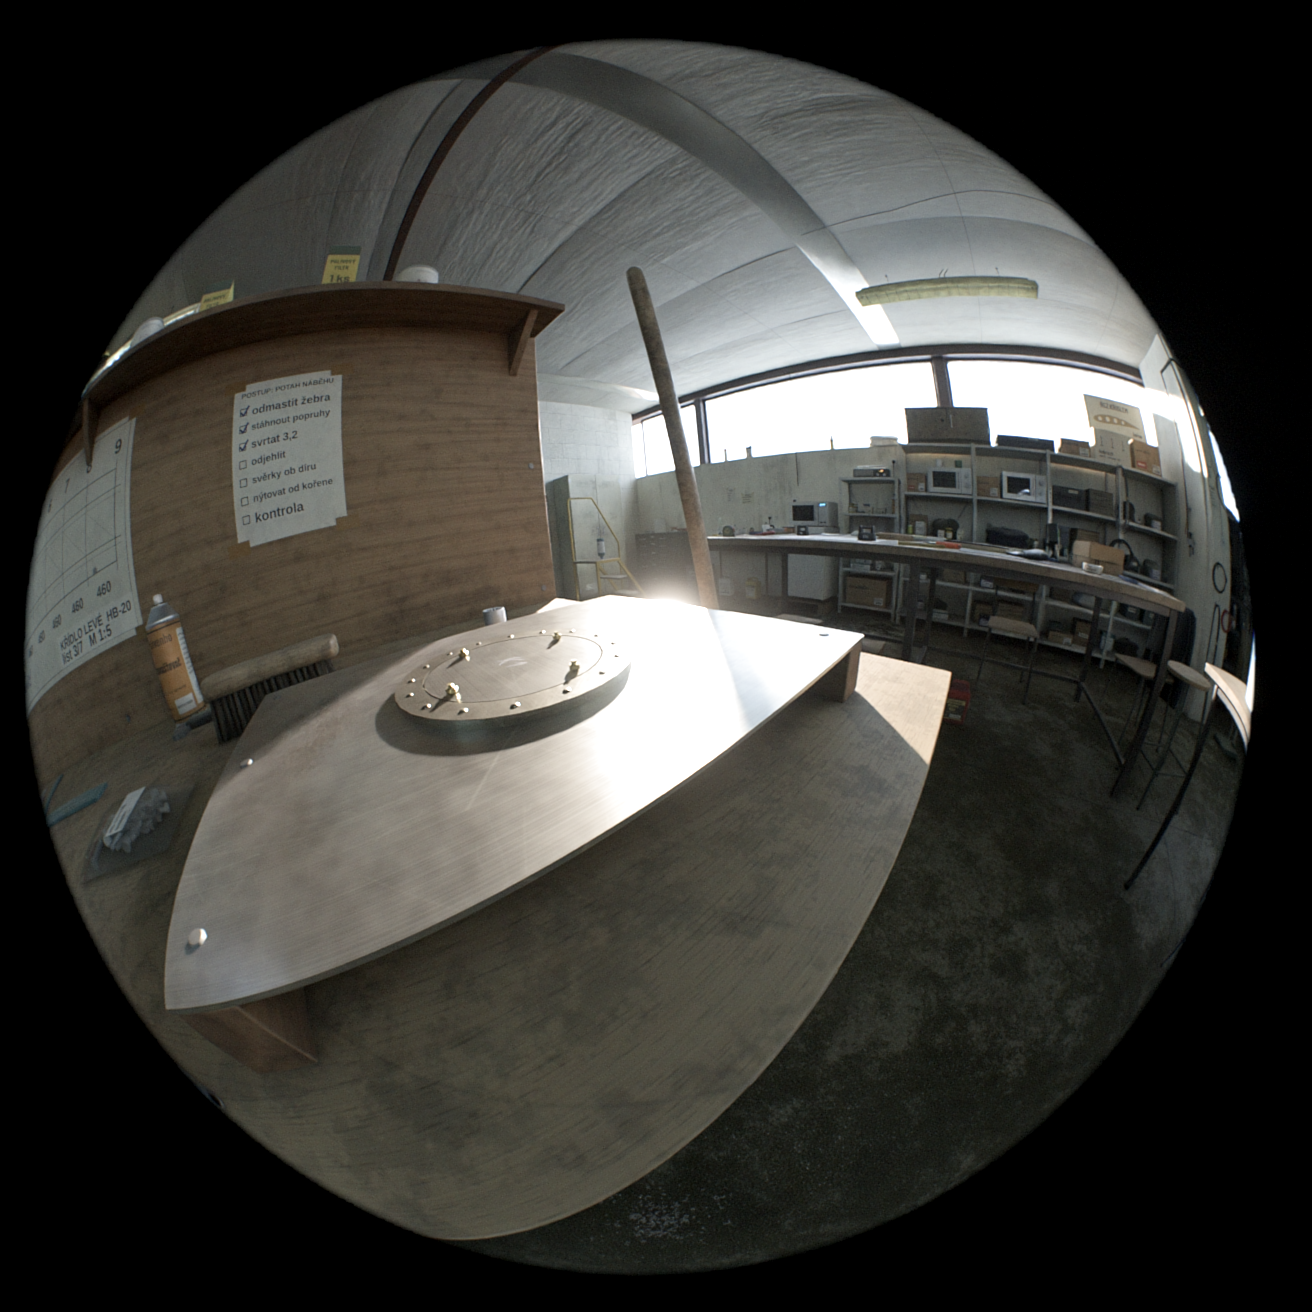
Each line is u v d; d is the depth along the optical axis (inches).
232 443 12.25
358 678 10.73
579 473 217.40
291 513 16.82
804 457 158.68
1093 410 50.34
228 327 7.28
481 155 22.99
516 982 3.79
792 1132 11.52
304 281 37.46
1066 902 19.20
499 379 24.16
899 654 101.91
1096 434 47.14
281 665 11.54
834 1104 12.91
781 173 31.45
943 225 28.94
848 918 4.24
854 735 8.91
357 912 2.89
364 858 3.70
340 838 3.98
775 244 59.12
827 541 63.44
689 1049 2.85
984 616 105.41
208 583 13.46
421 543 23.89
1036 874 25.31
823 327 102.82
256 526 15.24
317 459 17.05
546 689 8.21
